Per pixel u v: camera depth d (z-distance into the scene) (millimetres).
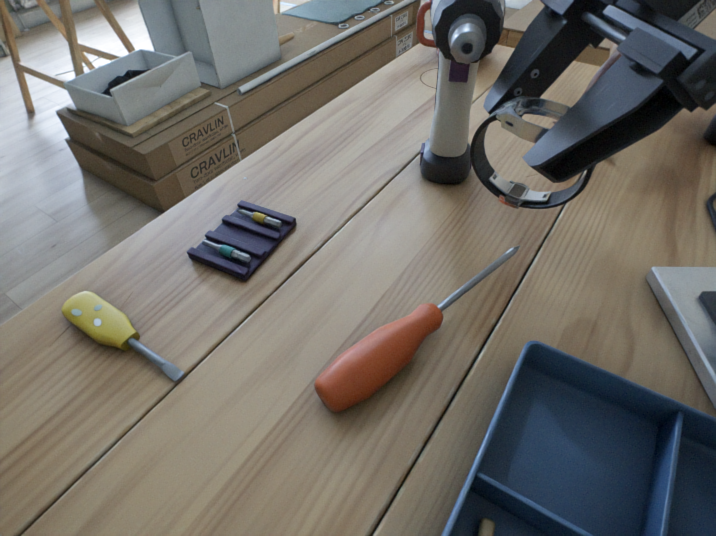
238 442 270
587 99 235
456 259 371
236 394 292
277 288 358
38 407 289
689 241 377
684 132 498
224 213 423
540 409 275
